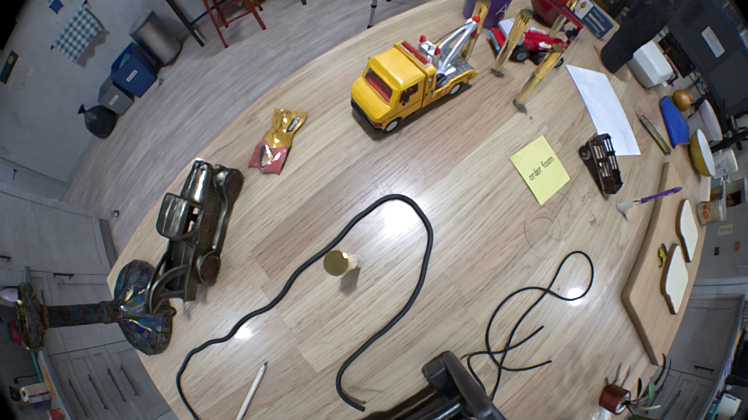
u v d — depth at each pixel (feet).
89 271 2.696
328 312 0.879
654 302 0.757
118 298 0.705
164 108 4.537
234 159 0.989
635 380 0.742
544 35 0.950
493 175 0.955
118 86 3.857
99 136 4.200
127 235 3.995
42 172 2.770
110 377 1.916
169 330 0.841
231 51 4.735
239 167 0.981
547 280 0.879
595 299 0.853
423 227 0.925
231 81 4.540
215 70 4.642
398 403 0.812
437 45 0.907
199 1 4.423
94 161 4.442
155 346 0.780
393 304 0.881
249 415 0.796
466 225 0.924
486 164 0.963
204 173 0.782
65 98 2.554
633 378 0.747
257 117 1.022
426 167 0.964
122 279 0.786
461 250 0.908
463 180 0.953
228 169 0.852
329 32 4.695
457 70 0.902
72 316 0.395
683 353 1.706
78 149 4.073
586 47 1.117
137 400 2.132
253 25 4.888
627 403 0.570
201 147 4.271
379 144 0.983
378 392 0.822
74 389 0.981
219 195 0.857
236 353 0.849
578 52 1.101
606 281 0.864
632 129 1.003
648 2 0.482
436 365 0.755
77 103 3.124
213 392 0.811
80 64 2.427
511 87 1.031
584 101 1.020
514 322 0.855
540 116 1.004
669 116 0.960
